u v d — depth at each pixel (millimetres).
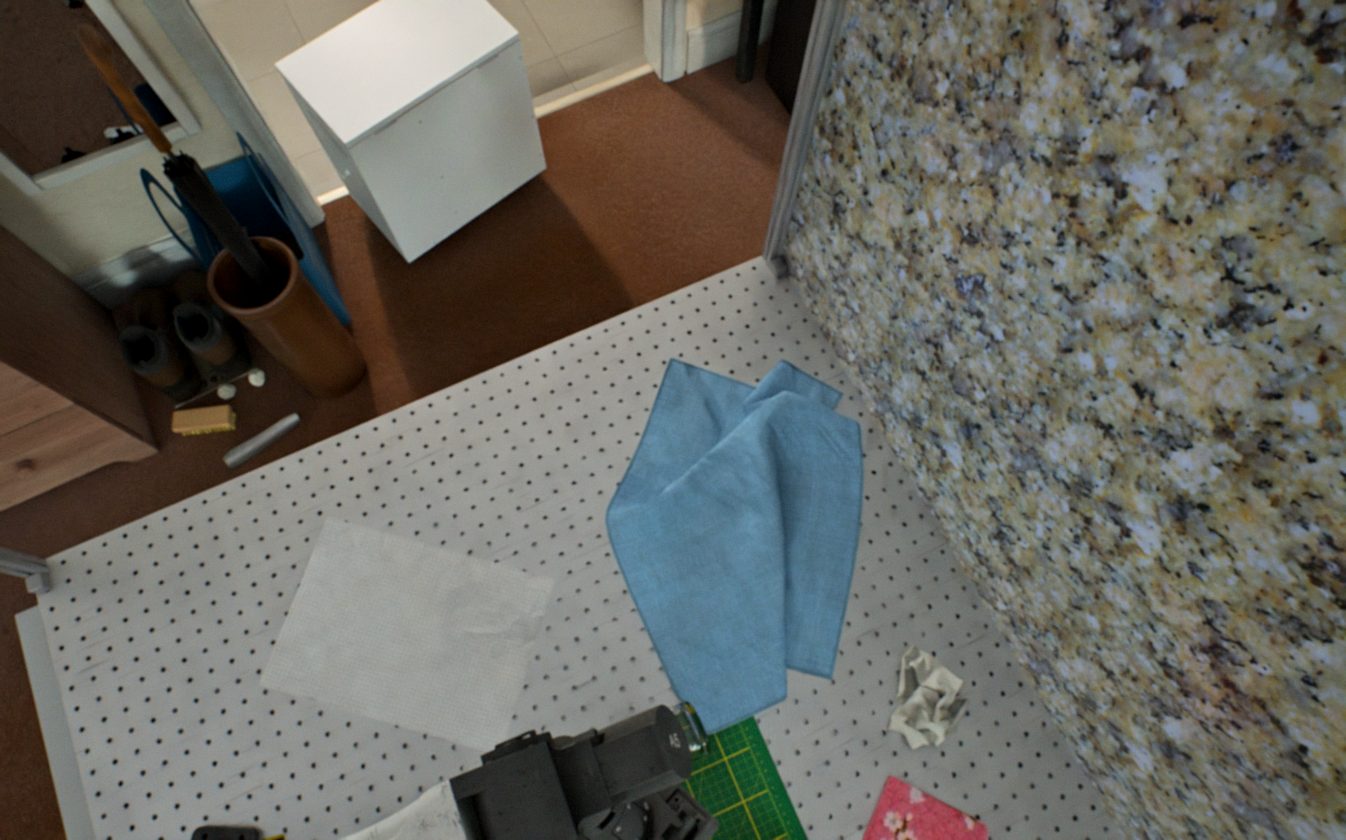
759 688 986
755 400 1102
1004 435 824
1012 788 961
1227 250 502
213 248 1931
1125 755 864
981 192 697
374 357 2042
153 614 1002
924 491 1053
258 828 929
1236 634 635
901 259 865
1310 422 499
